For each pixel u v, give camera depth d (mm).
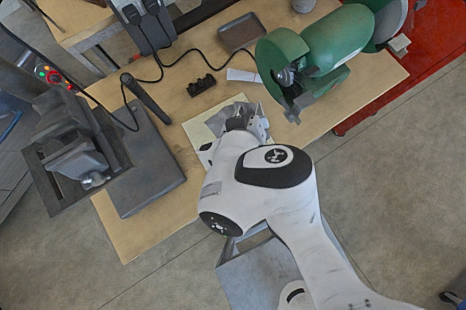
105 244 1354
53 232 1380
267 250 722
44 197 358
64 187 360
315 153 1437
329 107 656
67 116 313
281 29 447
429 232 1306
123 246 587
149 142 613
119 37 1692
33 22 1752
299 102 503
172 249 1334
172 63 700
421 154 1412
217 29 705
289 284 690
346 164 1414
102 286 1300
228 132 383
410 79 738
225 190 278
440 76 1529
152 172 594
